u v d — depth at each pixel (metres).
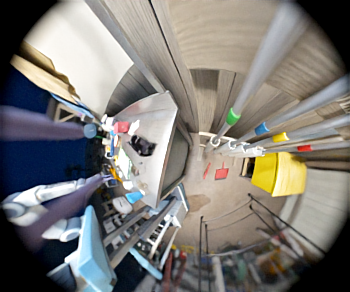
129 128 0.428
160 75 0.205
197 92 0.140
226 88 0.182
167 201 0.810
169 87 0.314
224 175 0.841
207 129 0.377
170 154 0.453
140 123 0.382
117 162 0.421
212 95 0.129
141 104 0.295
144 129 0.353
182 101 0.451
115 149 0.492
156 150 0.297
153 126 0.333
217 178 0.875
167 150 0.295
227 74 0.100
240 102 0.058
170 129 0.296
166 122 0.311
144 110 0.368
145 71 0.087
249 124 0.316
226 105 0.315
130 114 0.434
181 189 0.888
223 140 0.410
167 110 0.328
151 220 0.243
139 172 0.309
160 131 0.311
